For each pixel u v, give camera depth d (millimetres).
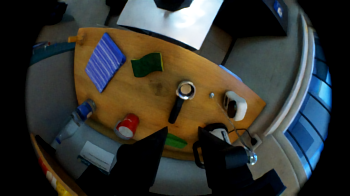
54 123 143
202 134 96
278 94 317
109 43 232
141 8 268
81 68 274
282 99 281
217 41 988
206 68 311
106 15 620
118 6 558
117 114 408
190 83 286
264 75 453
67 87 256
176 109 355
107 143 395
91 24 490
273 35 321
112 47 240
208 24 320
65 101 253
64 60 174
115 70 293
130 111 398
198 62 301
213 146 67
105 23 709
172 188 329
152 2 256
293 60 185
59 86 184
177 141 474
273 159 205
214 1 247
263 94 442
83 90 334
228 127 465
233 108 271
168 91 353
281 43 260
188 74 322
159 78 327
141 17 295
